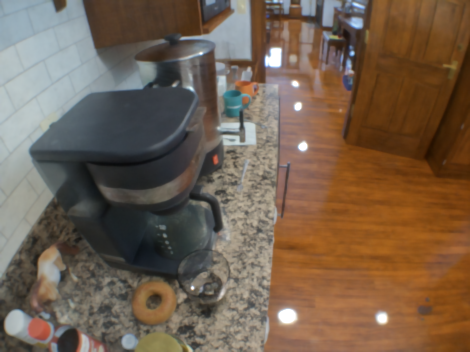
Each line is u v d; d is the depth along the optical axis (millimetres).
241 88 1111
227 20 1839
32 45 490
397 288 1339
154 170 332
